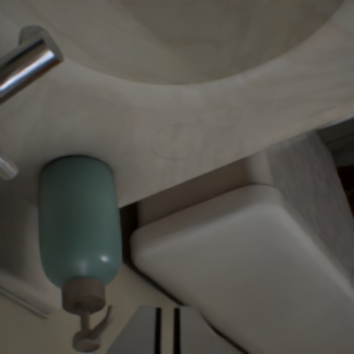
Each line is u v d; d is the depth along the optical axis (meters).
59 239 0.802
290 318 1.291
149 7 0.817
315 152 1.449
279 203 1.062
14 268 0.856
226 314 1.255
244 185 1.066
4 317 0.853
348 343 1.390
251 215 1.055
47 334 0.911
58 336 0.929
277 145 1.203
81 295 0.788
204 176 1.114
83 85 0.775
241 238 1.090
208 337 0.269
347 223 1.453
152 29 0.813
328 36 0.763
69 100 0.787
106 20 0.796
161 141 0.852
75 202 0.819
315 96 0.824
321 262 1.171
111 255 0.810
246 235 1.085
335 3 0.747
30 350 0.873
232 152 0.879
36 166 0.860
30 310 0.899
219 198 1.071
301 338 1.353
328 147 2.299
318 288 1.224
